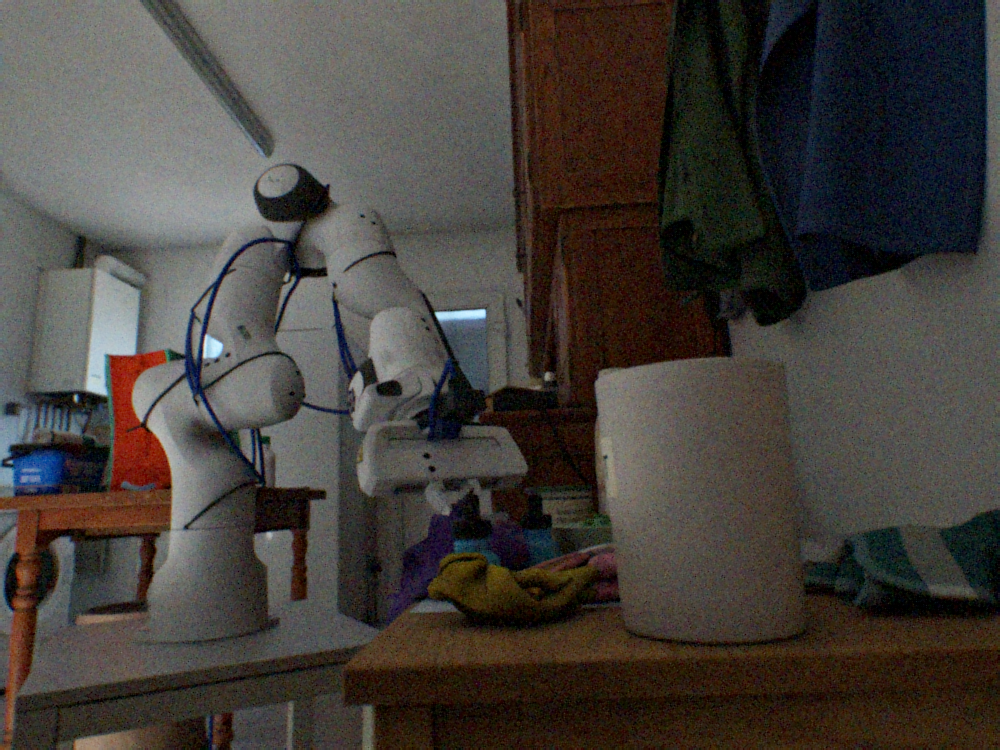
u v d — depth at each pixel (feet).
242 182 12.272
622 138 4.721
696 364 1.328
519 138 7.313
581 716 1.242
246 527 3.055
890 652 1.180
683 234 3.532
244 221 13.929
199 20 8.183
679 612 1.279
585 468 4.288
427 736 1.224
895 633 1.289
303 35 8.523
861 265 2.322
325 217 3.466
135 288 14.272
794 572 1.310
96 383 12.787
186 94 9.619
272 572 11.394
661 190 3.539
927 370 2.305
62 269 13.718
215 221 13.868
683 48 3.354
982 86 1.953
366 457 2.340
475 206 13.698
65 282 12.947
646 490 1.346
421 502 13.770
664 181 3.557
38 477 5.667
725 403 1.312
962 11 1.981
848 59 2.177
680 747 1.223
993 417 1.994
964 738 1.204
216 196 12.771
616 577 1.821
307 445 11.807
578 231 4.637
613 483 1.435
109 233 14.223
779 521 1.304
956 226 1.996
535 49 4.883
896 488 2.537
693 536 1.284
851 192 2.101
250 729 7.034
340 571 11.479
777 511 1.305
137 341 14.780
